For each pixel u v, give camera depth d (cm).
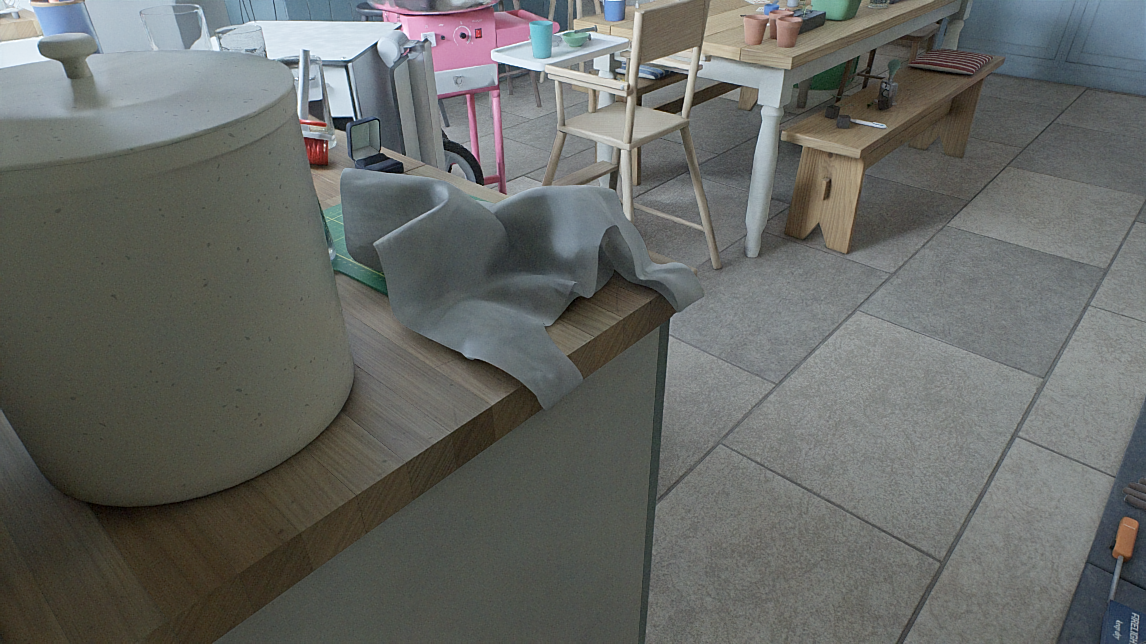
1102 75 434.6
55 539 45.4
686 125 227.0
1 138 35.4
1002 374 203.9
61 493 48.7
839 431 184.7
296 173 46.0
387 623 57.8
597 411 71.0
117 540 45.3
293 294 47.0
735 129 384.4
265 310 45.1
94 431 43.3
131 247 37.9
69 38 41.1
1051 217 289.0
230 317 43.2
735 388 199.8
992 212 293.6
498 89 264.8
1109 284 244.8
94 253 37.3
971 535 156.4
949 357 210.9
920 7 277.2
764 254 265.7
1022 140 364.4
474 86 259.5
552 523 72.6
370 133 96.8
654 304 69.5
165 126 37.5
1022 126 382.4
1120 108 405.9
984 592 144.5
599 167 258.3
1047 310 231.6
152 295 39.7
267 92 43.0
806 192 265.2
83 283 37.9
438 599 62.1
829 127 249.2
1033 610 141.1
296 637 50.4
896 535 156.8
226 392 45.1
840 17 253.0
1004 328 223.3
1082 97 424.4
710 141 369.1
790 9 274.6
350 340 63.5
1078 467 173.2
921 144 354.2
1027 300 236.8
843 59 259.9
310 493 48.4
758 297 240.3
